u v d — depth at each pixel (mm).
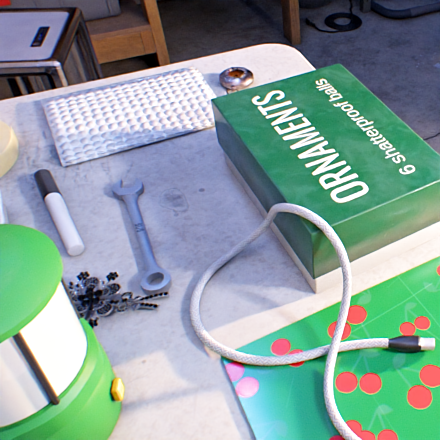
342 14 2670
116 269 598
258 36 2486
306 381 514
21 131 753
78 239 608
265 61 915
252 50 938
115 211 658
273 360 519
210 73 880
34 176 674
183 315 561
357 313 570
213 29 2507
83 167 709
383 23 2641
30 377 386
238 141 632
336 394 507
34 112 784
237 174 699
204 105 807
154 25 2100
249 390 506
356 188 575
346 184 579
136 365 521
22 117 774
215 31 2496
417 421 493
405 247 631
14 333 354
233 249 609
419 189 580
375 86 2250
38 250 386
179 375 516
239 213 666
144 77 849
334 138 633
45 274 376
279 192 566
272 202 598
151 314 560
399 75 2319
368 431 485
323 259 556
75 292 564
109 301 556
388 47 2481
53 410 410
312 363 527
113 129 755
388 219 579
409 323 565
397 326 561
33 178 690
